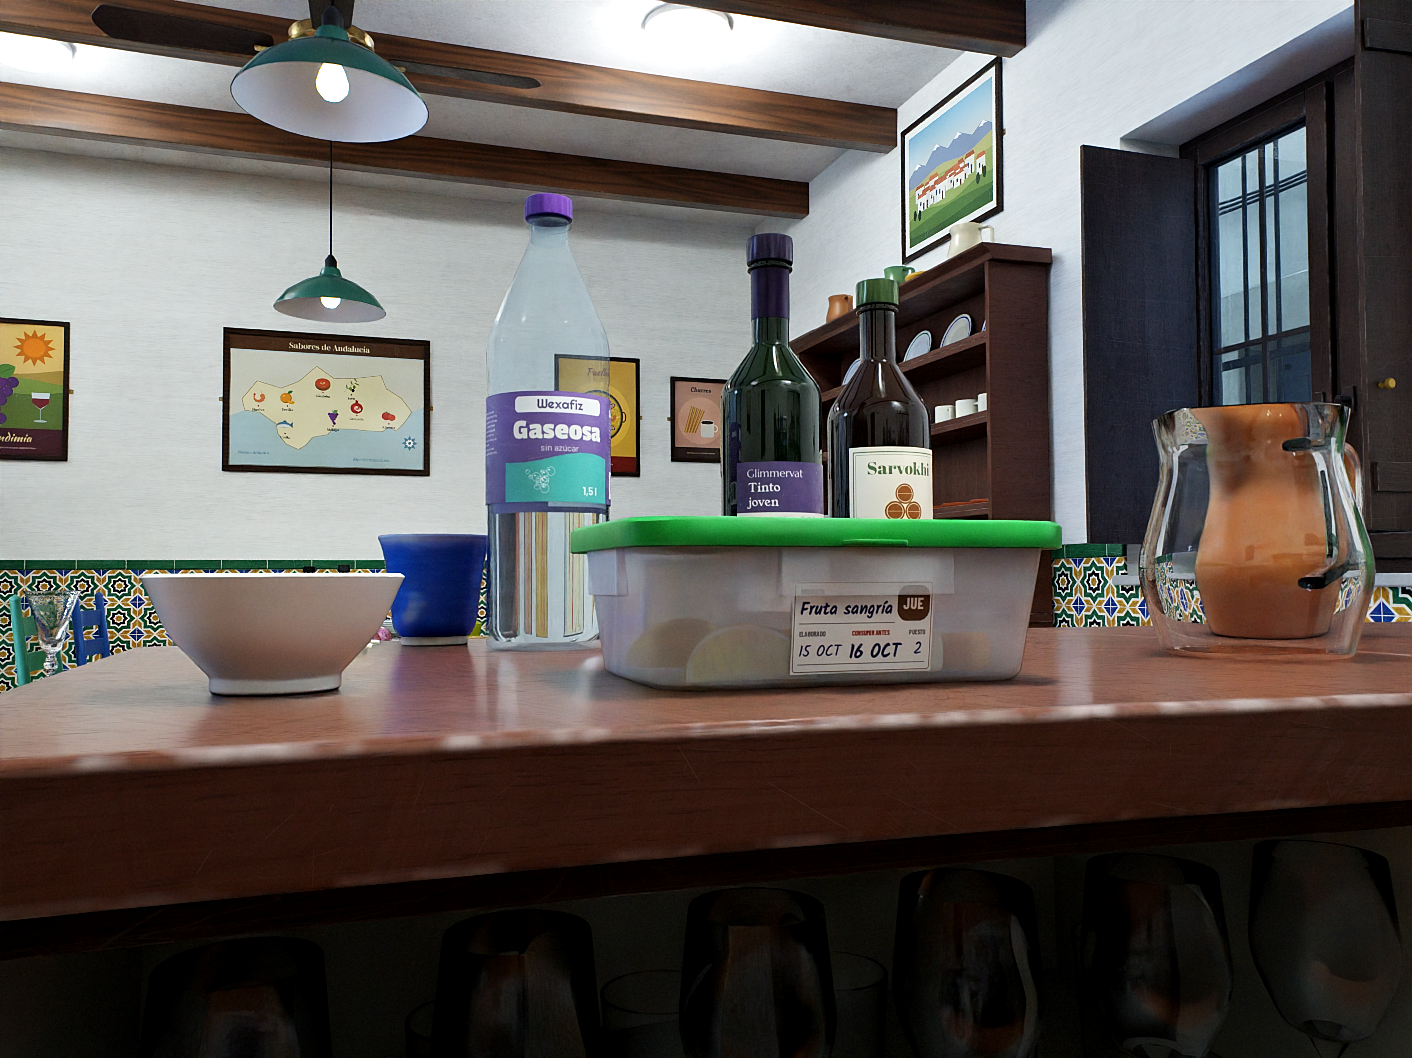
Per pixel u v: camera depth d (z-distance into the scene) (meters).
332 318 4.167
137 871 0.319
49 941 0.338
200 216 5.366
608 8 3.879
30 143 5.090
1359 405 2.820
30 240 5.140
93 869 0.316
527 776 0.355
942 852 0.433
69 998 0.543
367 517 5.536
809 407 0.794
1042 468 3.639
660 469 6.024
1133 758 0.427
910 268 4.300
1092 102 3.510
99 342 5.205
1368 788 0.462
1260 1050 0.771
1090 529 3.151
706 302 6.154
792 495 0.782
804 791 0.384
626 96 4.333
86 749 0.327
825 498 5.058
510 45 4.142
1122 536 3.188
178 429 5.290
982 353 3.806
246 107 2.311
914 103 4.571
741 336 6.210
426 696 0.468
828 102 4.606
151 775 0.322
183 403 5.302
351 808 0.338
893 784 0.395
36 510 5.093
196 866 0.324
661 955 0.870
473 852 0.348
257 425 5.390
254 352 5.402
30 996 0.471
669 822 0.369
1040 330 3.661
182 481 5.284
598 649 0.782
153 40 3.068
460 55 4.138
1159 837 0.465
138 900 0.320
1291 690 0.483
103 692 0.499
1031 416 3.635
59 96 4.533
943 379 4.259
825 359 5.092
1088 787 0.420
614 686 0.506
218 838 0.326
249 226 5.432
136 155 5.217
